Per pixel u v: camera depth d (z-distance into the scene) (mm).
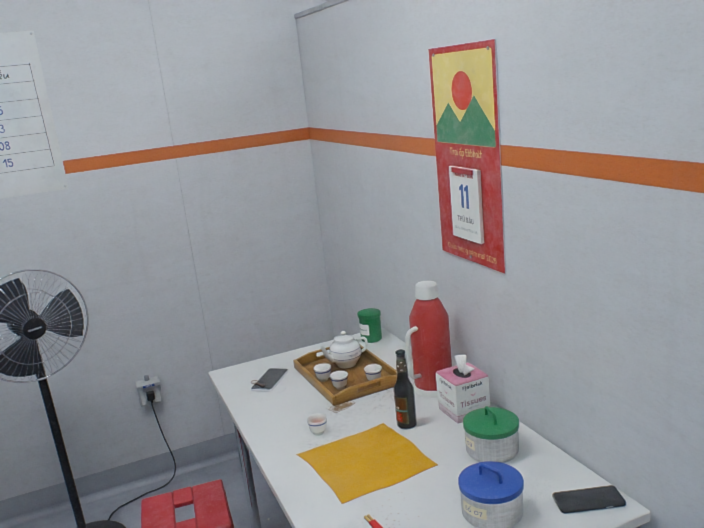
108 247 2906
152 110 2857
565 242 1616
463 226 2003
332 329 3412
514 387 1953
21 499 2985
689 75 1210
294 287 3282
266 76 3014
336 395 2146
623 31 1328
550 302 1717
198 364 3175
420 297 2080
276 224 3179
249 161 3065
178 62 2857
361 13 2385
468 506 1519
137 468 3164
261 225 3151
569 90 1500
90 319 2940
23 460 2956
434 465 1771
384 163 2459
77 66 2712
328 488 1724
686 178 1259
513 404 1977
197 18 2850
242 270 3161
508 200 1796
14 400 2889
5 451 2919
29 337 2404
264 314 3251
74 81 2719
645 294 1413
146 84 2826
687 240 1287
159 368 3106
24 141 2692
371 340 2611
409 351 2076
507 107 1719
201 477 3184
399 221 2440
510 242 1826
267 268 3207
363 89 2498
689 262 1293
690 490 1407
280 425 2065
